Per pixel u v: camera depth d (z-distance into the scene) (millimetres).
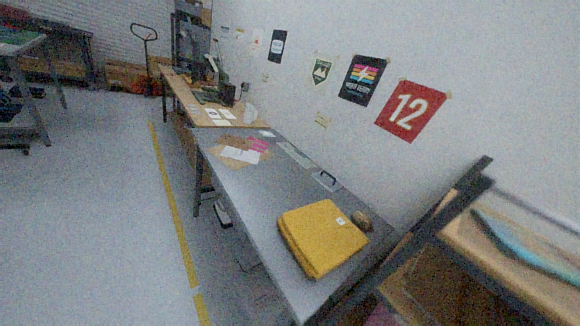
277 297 1064
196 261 1277
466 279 690
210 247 1390
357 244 681
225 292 1174
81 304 941
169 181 1825
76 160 1699
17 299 891
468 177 667
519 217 611
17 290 915
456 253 405
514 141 601
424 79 765
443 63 713
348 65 1018
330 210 808
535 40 549
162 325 964
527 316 337
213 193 1866
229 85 1597
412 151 828
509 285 351
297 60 1315
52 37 2749
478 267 381
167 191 1712
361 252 722
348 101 1043
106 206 1416
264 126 1597
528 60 562
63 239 1153
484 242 438
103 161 1787
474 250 398
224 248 1219
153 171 1874
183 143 2128
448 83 709
